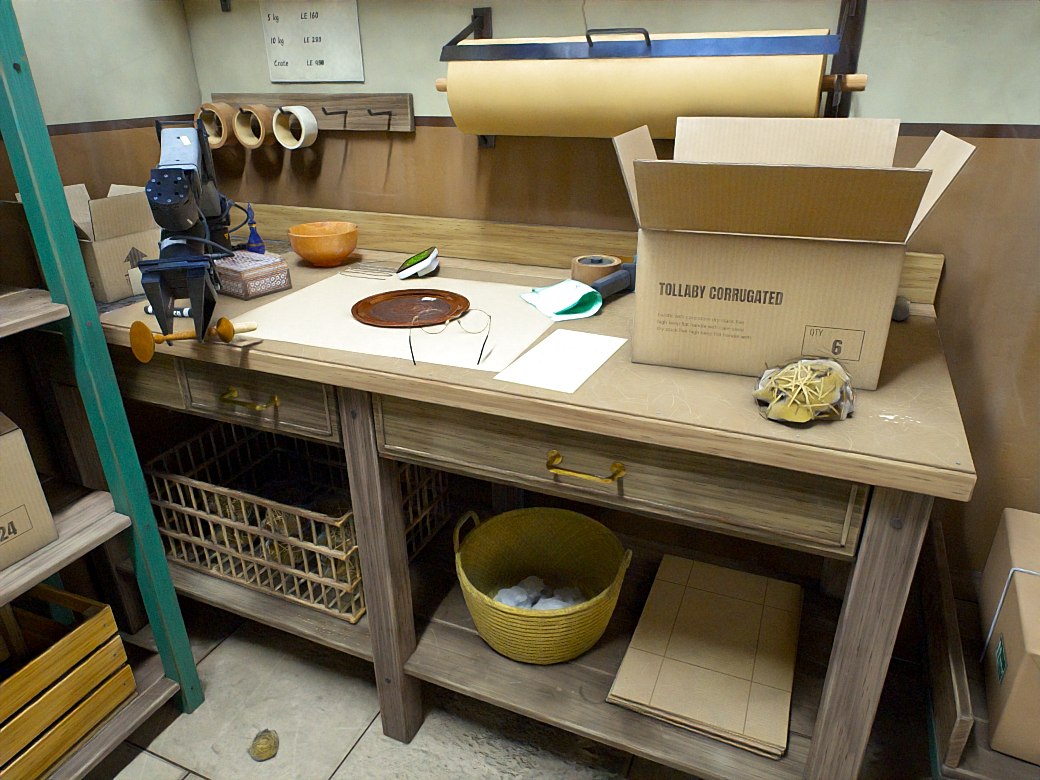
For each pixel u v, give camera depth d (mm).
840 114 1268
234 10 1688
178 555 1717
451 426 1088
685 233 973
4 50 1006
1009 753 1052
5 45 1006
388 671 1396
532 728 1503
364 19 1566
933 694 1176
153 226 1441
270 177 1838
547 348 1132
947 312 1331
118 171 1655
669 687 1298
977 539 1473
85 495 1391
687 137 1173
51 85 1488
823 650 1412
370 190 1732
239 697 1588
